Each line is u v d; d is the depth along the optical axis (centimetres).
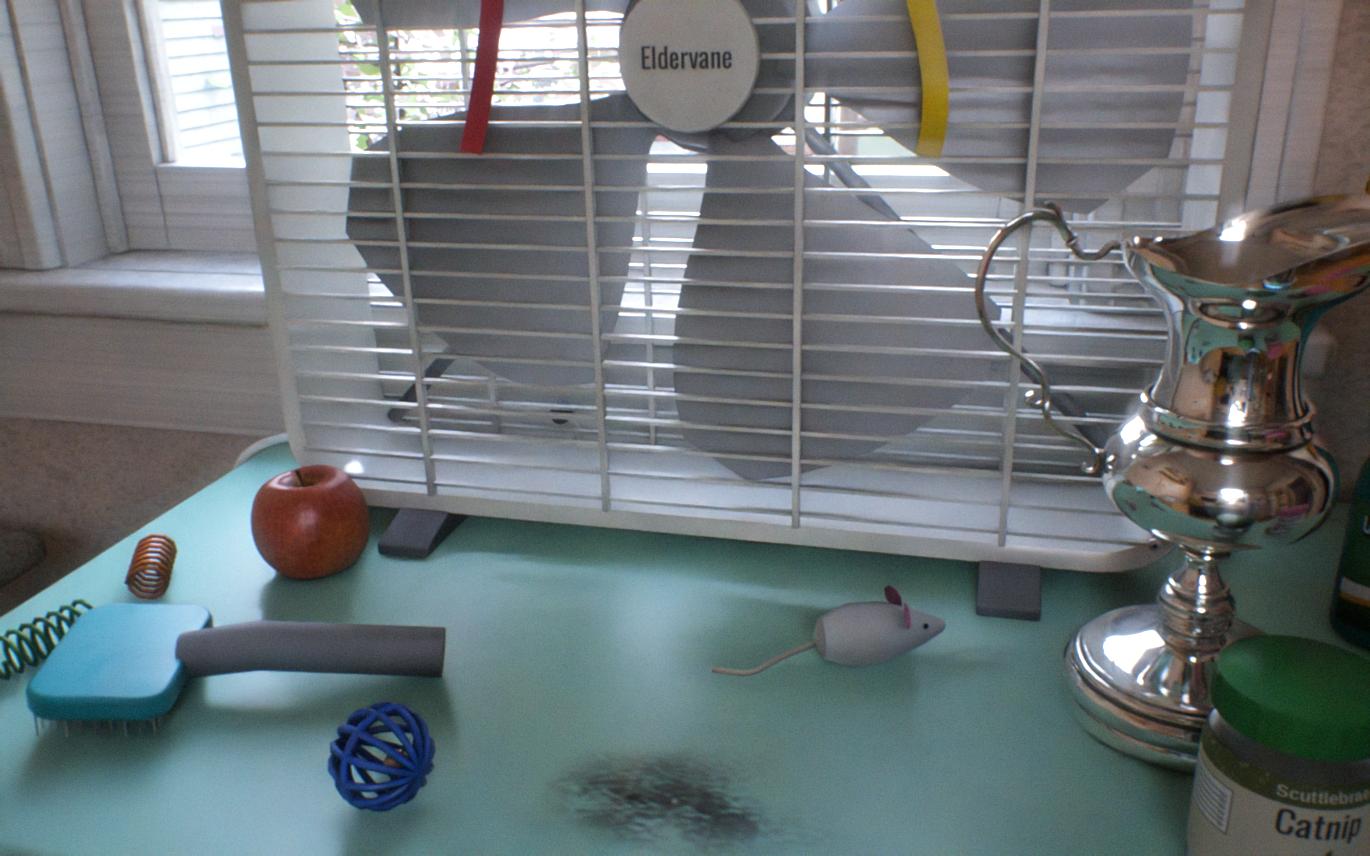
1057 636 57.7
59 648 53.5
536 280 67.8
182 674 53.0
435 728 51.9
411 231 67.0
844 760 49.0
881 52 54.6
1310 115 65.0
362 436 76.3
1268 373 43.9
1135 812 45.4
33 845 45.4
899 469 61.7
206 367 90.9
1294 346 43.7
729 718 52.0
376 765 44.5
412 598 63.1
